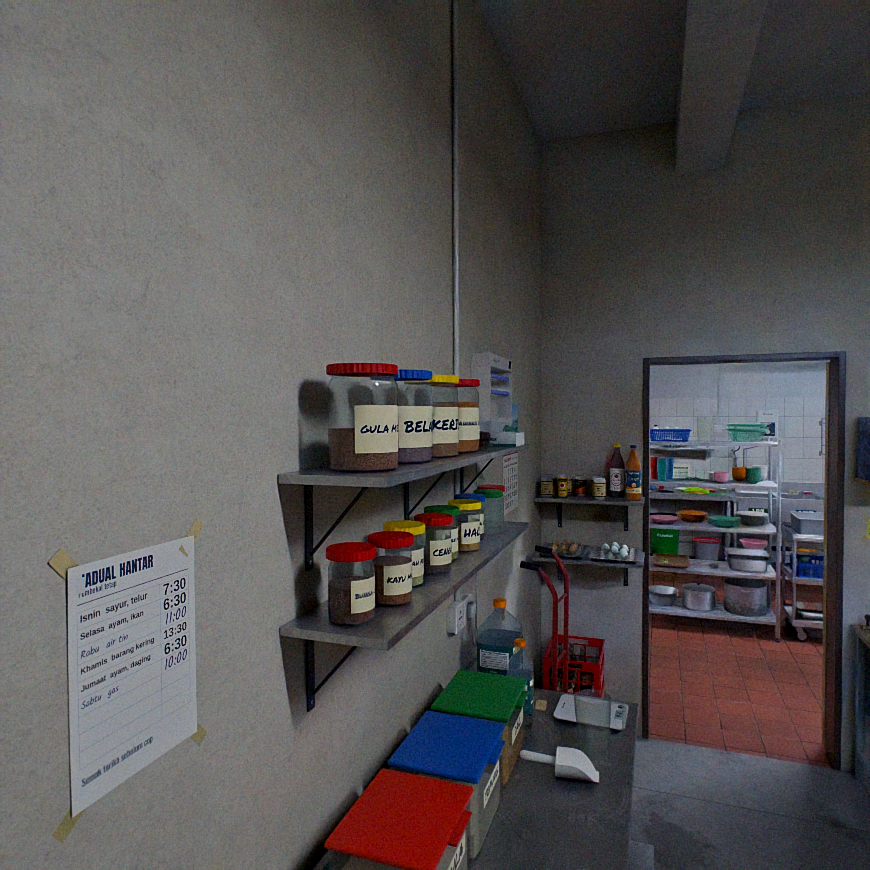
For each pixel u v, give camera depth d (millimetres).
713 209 3263
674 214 3329
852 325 3063
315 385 1242
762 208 3185
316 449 1247
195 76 919
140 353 823
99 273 763
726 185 3239
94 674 757
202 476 936
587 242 3489
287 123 1145
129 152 805
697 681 4167
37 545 688
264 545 1084
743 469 5173
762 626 5230
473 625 2309
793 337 3152
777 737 3450
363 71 1437
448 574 1480
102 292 767
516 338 2981
